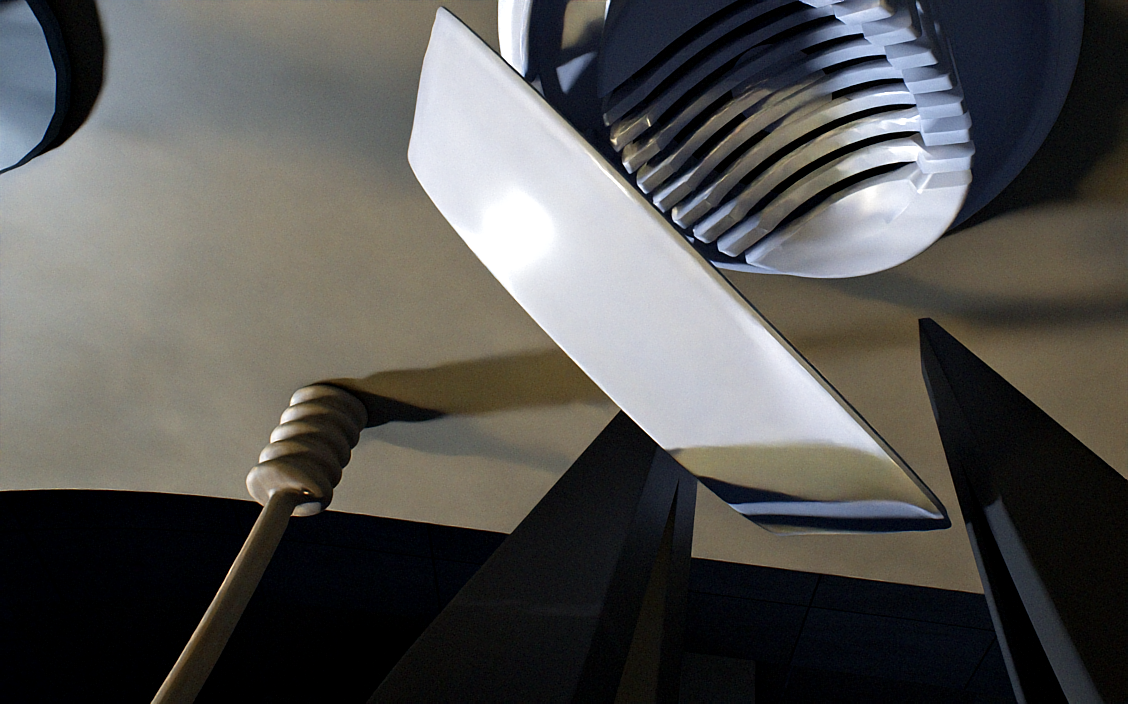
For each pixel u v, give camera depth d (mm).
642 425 92
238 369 219
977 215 173
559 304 89
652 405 90
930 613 1991
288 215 187
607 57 131
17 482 253
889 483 84
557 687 72
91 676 2402
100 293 206
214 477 249
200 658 174
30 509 1977
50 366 223
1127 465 215
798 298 190
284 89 168
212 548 2060
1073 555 76
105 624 2263
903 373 201
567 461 231
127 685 2434
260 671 2406
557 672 74
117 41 164
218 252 195
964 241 177
